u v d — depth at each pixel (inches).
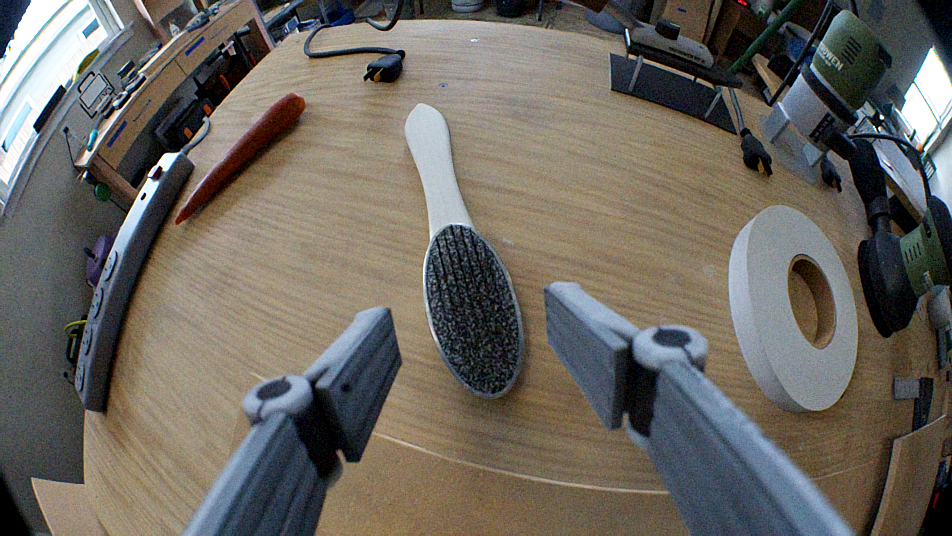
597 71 10.50
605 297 6.97
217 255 7.94
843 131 5.48
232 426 5.95
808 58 38.13
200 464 5.42
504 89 10.00
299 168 9.03
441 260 6.16
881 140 24.07
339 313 7.08
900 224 7.13
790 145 9.20
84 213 28.46
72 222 25.48
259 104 11.02
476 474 5.45
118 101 22.55
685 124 9.30
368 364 3.42
